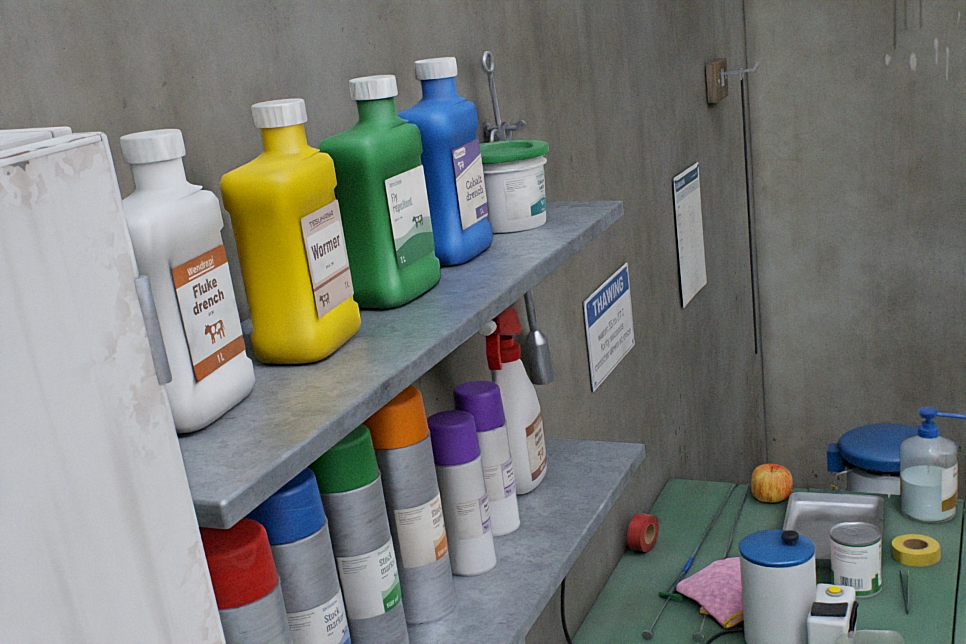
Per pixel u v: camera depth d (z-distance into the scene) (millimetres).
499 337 1305
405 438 1056
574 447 1476
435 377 1398
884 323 3106
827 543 2056
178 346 762
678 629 1854
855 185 3008
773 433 3337
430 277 1058
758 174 3091
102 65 875
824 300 3145
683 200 2429
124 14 896
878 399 3186
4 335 459
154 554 543
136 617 533
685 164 2458
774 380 3279
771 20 2941
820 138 2999
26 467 471
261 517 894
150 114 925
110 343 513
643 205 2181
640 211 2164
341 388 840
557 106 1756
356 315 951
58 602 488
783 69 2972
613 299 2009
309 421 784
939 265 3001
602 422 1984
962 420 3121
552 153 1741
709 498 2275
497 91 1550
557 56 1752
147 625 540
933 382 3114
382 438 1053
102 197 506
